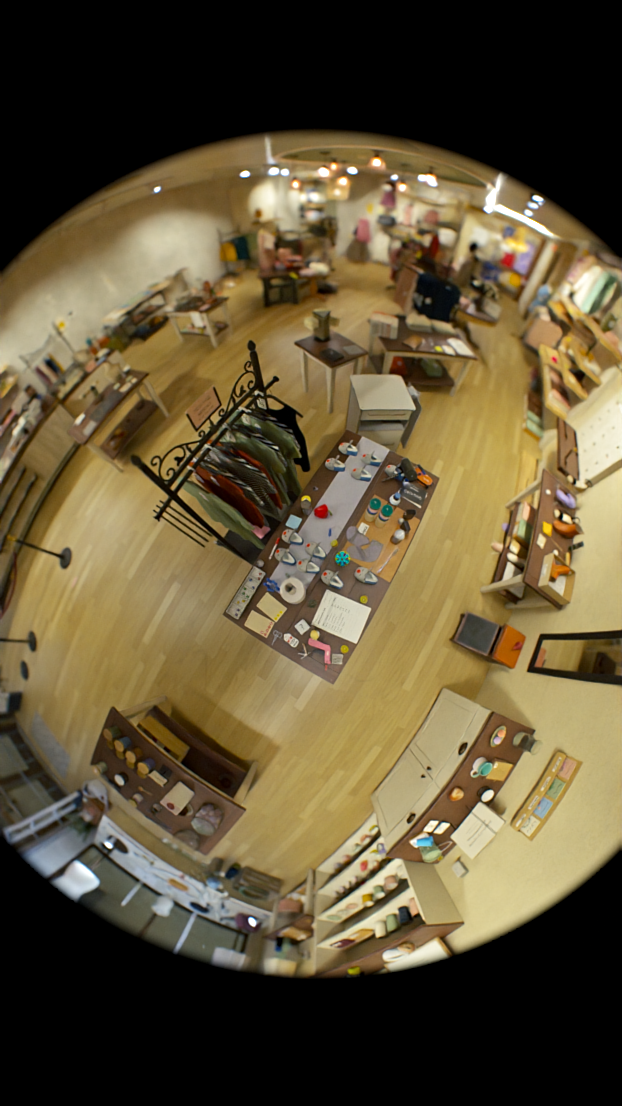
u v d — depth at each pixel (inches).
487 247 133.02
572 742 30.79
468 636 77.47
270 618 57.11
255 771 73.02
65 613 86.77
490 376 122.26
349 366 119.38
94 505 100.43
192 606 88.64
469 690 79.62
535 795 28.68
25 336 61.31
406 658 83.66
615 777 14.40
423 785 50.80
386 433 81.05
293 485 76.57
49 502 102.53
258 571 59.68
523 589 79.66
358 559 60.09
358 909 30.62
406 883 33.41
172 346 132.60
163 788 45.82
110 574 91.65
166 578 91.26
